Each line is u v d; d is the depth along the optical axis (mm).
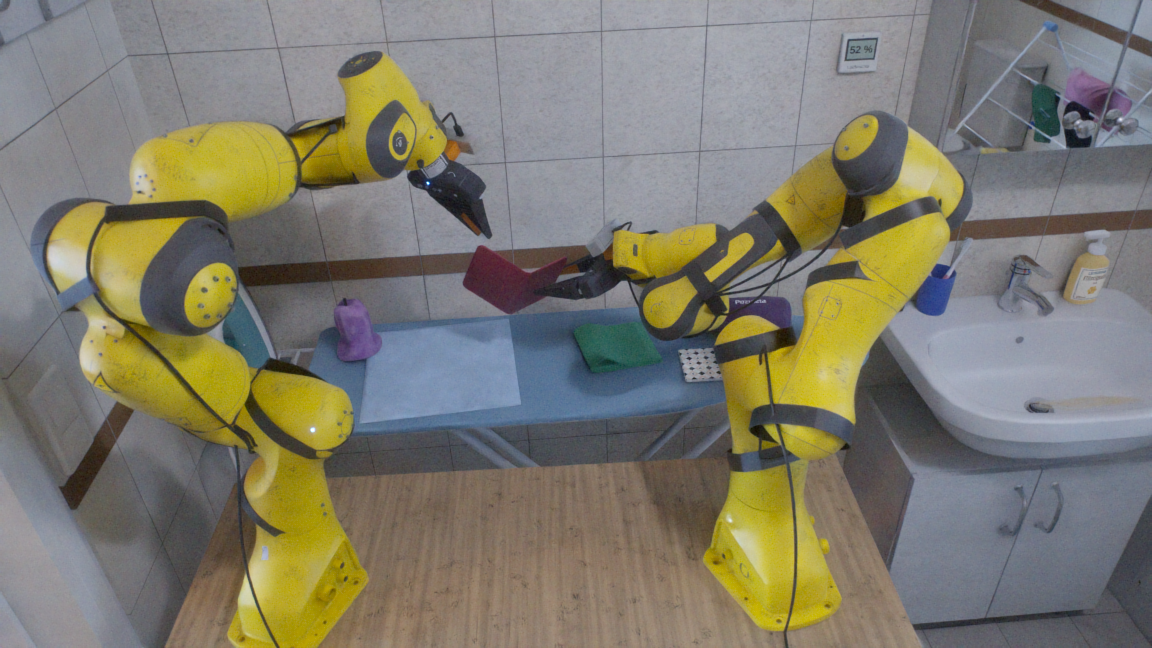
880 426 1954
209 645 1199
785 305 1658
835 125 1680
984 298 1927
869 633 1181
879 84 1639
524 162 1675
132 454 1424
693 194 1742
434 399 1565
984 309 1889
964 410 1604
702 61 1587
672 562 1299
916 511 1852
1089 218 1846
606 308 1885
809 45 1585
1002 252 1880
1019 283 1833
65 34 1302
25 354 1147
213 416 961
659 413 1530
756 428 1134
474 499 1426
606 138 1659
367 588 1275
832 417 1018
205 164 838
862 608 1216
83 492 1265
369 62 1120
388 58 1141
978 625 2170
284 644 1186
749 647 1168
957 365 1874
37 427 1163
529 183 1701
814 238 1220
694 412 1829
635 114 1636
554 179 1700
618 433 2098
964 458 1841
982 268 1901
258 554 1205
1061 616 2184
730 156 1701
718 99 1631
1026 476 1815
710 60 1587
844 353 1047
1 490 1089
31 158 1191
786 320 1653
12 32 1137
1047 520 1902
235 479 1883
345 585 1269
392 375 1633
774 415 1048
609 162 1688
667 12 1532
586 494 1427
